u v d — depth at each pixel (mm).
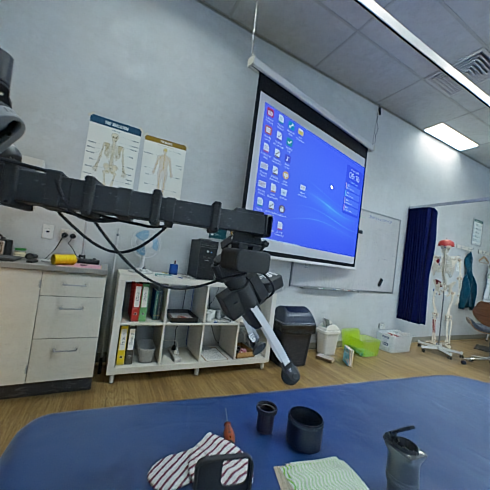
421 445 715
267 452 609
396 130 4161
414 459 505
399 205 4254
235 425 691
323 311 3568
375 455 650
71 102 2204
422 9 2493
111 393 1925
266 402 716
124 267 2427
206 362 2386
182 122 2629
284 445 640
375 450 668
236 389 2217
